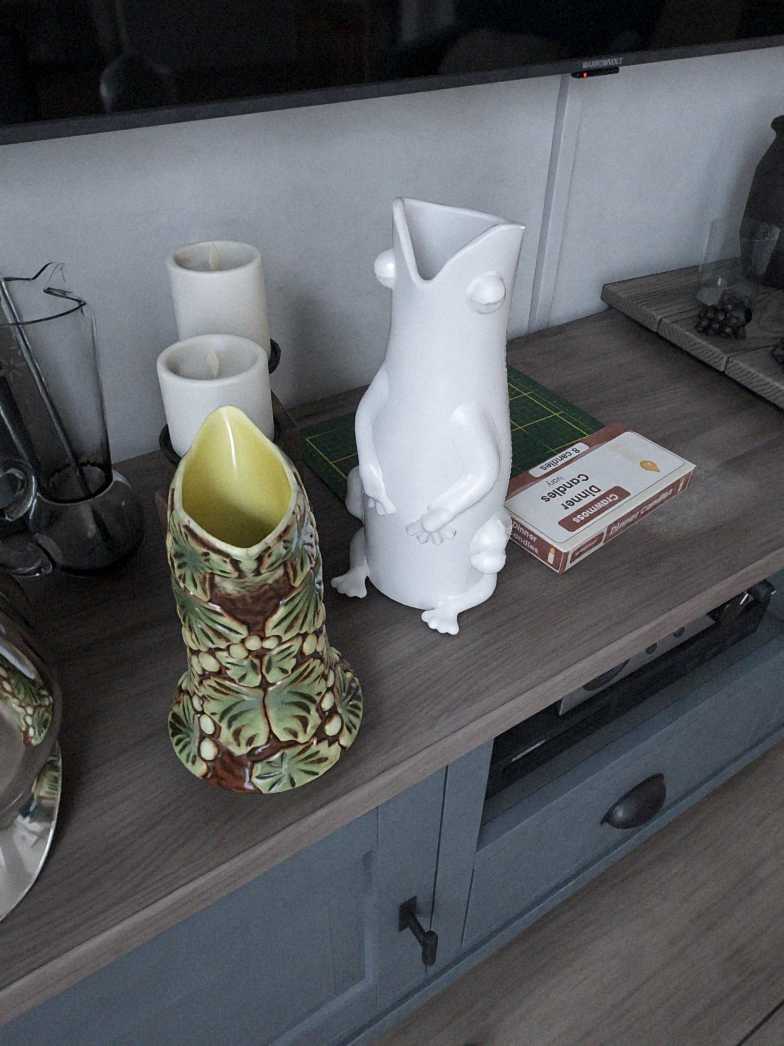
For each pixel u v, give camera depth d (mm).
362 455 542
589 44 769
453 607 600
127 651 579
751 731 1053
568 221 970
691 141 1013
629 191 1000
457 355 473
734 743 1032
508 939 920
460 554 569
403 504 539
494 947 905
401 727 529
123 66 560
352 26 634
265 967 610
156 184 677
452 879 728
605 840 944
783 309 949
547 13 725
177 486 387
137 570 647
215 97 606
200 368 512
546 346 967
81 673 562
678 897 1001
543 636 594
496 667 571
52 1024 482
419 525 542
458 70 707
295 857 537
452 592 599
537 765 785
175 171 680
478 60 712
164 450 518
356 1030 814
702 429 823
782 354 806
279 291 800
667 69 924
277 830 471
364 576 627
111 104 569
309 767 460
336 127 738
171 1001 555
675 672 860
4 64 521
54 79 541
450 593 599
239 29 589
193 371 508
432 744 519
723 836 1066
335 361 889
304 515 378
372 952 723
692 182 1057
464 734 529
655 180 1016
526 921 920
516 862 804
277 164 726
